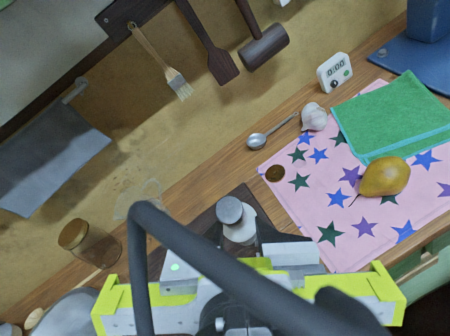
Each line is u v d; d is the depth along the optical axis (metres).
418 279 0.859
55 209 0.695
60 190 0.669
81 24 0.490
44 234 0.728
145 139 0.671
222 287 0.060
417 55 0.609
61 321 0.635
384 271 0.186
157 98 0.622
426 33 0.599
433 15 0.565
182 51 0.582
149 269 0.633
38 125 0.508
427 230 0.439
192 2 0.534
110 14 0.482
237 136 0.766
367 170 0.483
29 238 0.718
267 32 0.561
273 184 0.621
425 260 0.794
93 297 0.581
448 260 0.852
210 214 0.634
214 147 0.763
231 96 0.688
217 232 0.232
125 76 0.570
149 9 0.499
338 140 0.603
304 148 0.634
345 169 0.559
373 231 0.475
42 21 0.469
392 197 0.489
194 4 0.538
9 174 0.532
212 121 0.710
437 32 0.590
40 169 0.555
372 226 0.480
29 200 0.583
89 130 0.549
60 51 0.502
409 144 0.520
